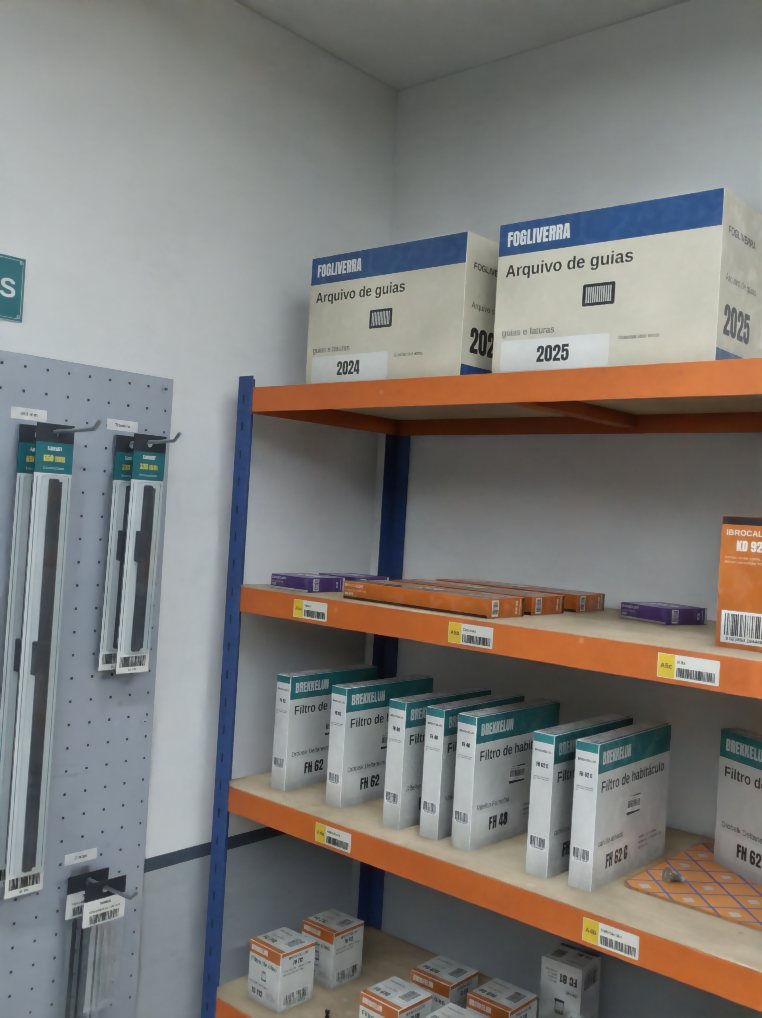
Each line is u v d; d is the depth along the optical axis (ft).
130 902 5.673
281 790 5.844
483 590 5.342
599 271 4.751
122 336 5.566
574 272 4.838
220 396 6.105
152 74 5.643
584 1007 5.452
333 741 5.610
